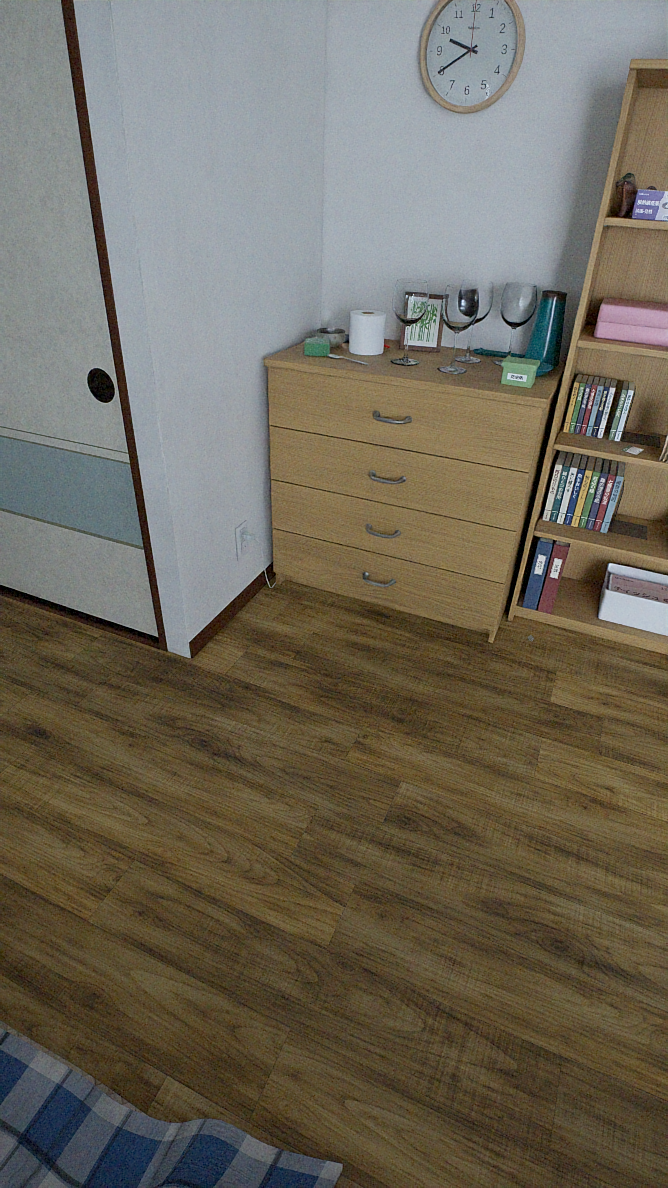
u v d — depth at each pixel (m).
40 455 1.738
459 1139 0.945
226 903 1.260
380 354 1.875
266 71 1.497
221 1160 0.870
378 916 1.247
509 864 1.352
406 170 1.795
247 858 1.346
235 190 1.513
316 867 1.334
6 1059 0.986
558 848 1.387
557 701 1.788
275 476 1.995
